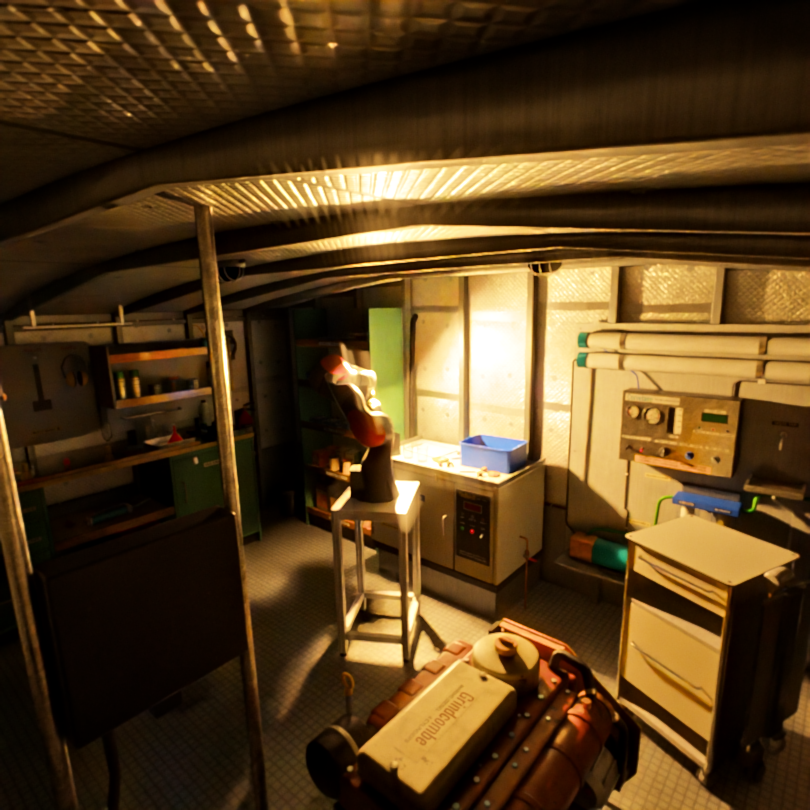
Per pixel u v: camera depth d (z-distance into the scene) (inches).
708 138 10.18
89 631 35.82
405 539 99.92
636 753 63.59
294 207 40.94
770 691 71.53
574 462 121.66
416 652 109.15
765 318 94.80
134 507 142.45
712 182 25.81
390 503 103.67
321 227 46.84
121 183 25.85
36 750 86.58
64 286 92.41
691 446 100.12
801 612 71.71
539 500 127.16
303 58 12.97
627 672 87.42
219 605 43.58
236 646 45.39
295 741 87.32
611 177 25.70
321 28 11.25
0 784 80.33
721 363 95.57
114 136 21.41
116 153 24.54
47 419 128.03
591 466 119.09
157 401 141.76
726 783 77.75
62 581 34.14
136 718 92.98
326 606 126.71
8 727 91.52
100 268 80.63
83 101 16.94
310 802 76.46
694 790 76.79
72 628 34.95
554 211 32.81
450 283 138.56
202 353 150.09
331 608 125.83
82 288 104.96
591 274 114.05
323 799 76.88
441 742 48.65
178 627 40.93
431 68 13.36
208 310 41.58
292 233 49.57
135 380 138.45
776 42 8.89
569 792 49.14
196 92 15.82
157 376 147.90
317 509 169.44
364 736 52.09
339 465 170.07
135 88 15.57
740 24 9.16
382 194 34.50
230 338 170.71
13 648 113.16
